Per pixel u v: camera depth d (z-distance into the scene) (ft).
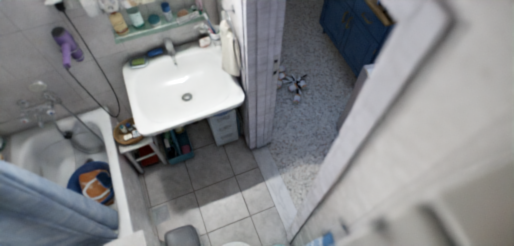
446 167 1.564
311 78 9.375
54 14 4.882
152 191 7.694
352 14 8.061
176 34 6.159
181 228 5.957
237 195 7.668
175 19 5.565
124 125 6.938
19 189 3.232
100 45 5.688
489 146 1.287
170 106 6.173
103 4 4.522
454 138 1.452
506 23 1.064
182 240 5.797
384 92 1.798
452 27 1.265
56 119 6.857
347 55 9.014
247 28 4.447
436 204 0.966
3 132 6.582
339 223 3.267
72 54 5.199
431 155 1.642
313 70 9.520
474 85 1.258
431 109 1.530
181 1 5.568
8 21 4.711
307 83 9.286
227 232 7.248
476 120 1.305
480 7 1.129
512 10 1.033
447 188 0.979
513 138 1.178
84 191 7.148
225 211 7.479
